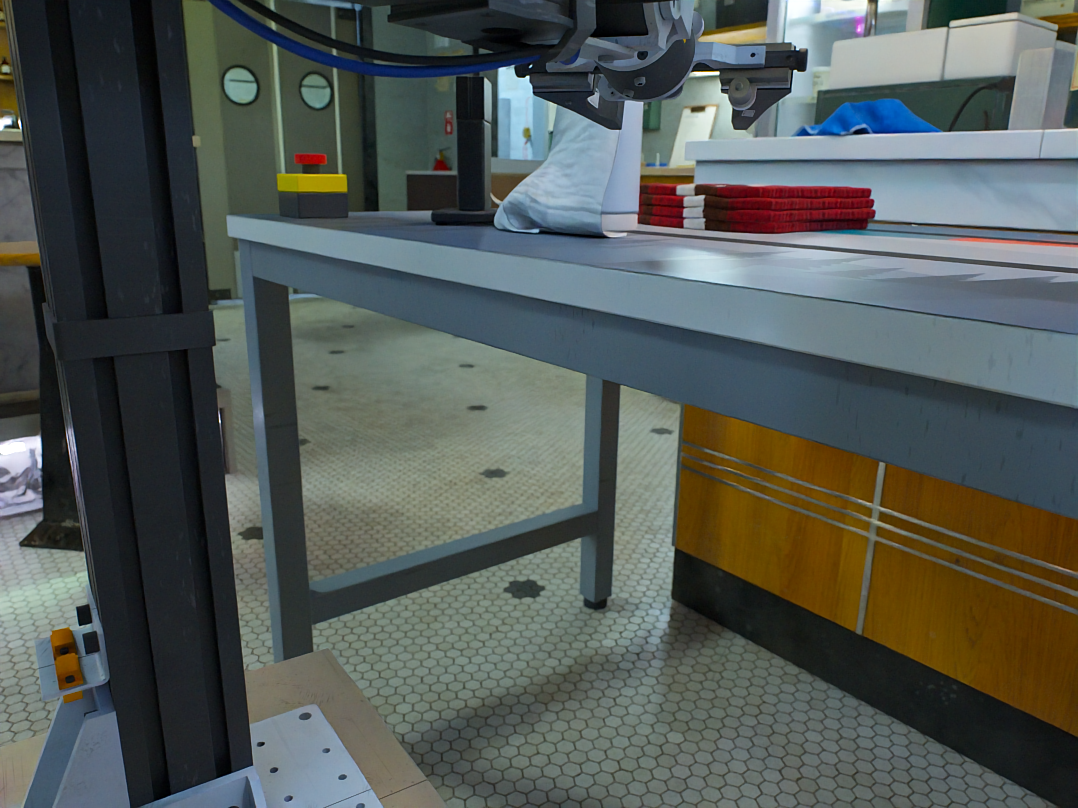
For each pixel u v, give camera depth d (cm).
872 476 130.4
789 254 63.9
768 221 86.3
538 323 61.2
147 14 33.7
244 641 154.9
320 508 216.8
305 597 125.7
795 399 44.1
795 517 143.3
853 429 41.6
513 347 64.3
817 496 139.1
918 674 130.3
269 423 115.9
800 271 52.2
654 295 49.9
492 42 36.3
